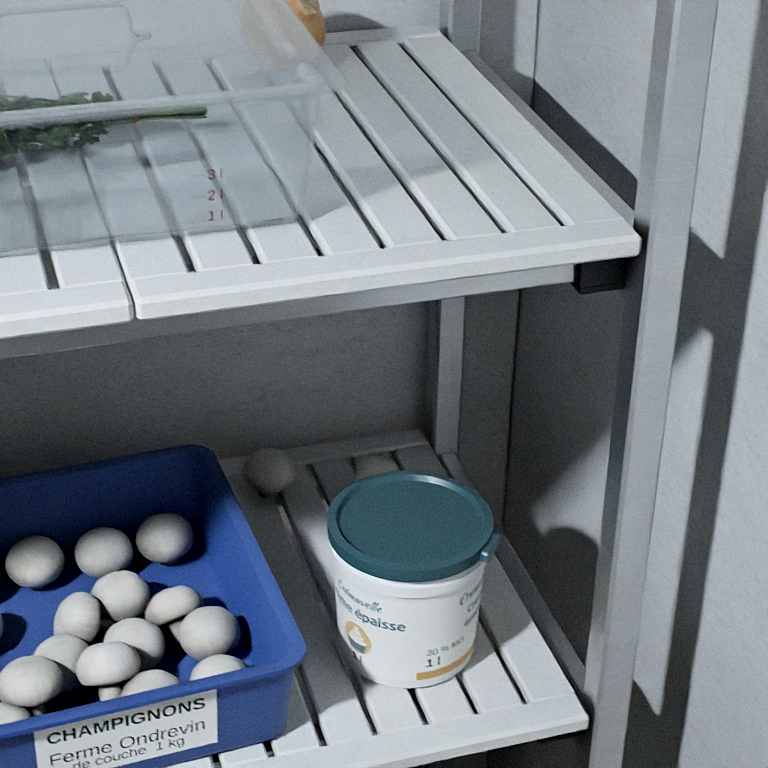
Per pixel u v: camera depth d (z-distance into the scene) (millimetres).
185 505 1449
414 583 1230
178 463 1429
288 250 1028
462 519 1280
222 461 1566
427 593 1233
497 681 1305
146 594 1330
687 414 1278
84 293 972
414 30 1394
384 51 1349
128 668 1224
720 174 1171
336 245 1036
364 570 1231
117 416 1531
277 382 1567
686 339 1261
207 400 1553
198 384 1541
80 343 1023
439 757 1242
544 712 1274
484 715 1269
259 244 1036
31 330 954
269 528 1476
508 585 1412
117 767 1192
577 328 1475
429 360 1580
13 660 1304
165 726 1185
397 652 1269
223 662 1242
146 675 1229
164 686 1220
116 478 1413
